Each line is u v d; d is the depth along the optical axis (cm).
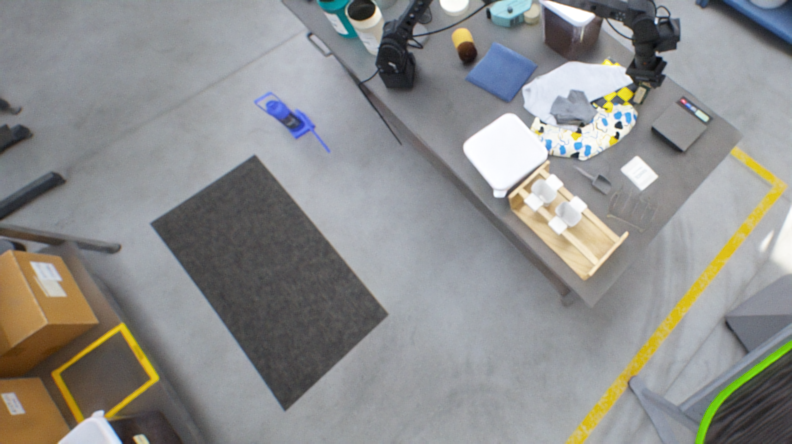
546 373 168.4
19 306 142.1
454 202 196.2
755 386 86.4
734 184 202.1
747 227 193.7
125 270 182.1
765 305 150.3
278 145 206.4
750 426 83.6
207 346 170.8
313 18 122.4
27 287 144.4
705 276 184.5
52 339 146.4
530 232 98.4
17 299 142.9
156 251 185.3
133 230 188.8
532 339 173.3
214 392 164.5
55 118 209.5
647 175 104.1
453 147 106.7
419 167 202.9
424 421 161.2
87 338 153.4
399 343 171.8
